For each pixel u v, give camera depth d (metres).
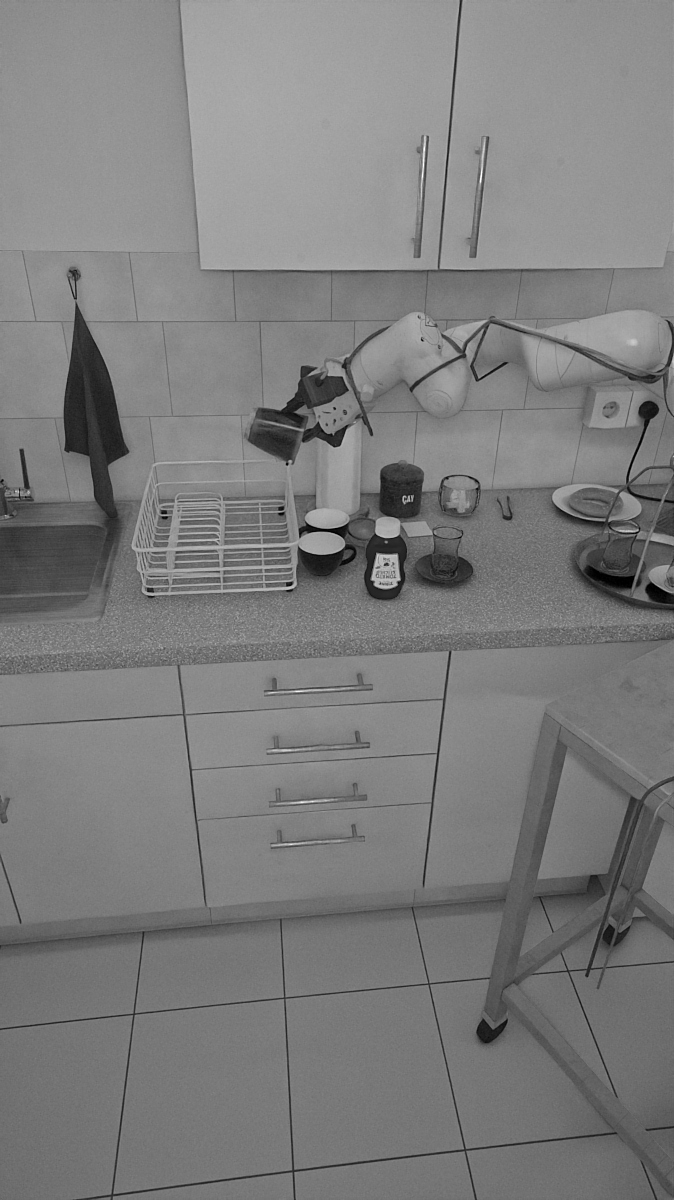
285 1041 1.676
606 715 1.182
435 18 1.141
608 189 1.288
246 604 1.446
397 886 1.808
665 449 1.897
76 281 1.550
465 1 1.135
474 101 1.201
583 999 1.768
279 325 1.638
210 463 1.712
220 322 1.621
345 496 1.712
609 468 1.908
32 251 1.514
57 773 1.504
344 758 1.570
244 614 1.418
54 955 1.833
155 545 1.631
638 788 1.094
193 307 1.600
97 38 1.359
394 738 1.556
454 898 1.962
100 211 1.497
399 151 1.224
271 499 1.832
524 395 1.782
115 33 1.358
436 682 1.489
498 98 1.202
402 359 1.107
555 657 1.489
